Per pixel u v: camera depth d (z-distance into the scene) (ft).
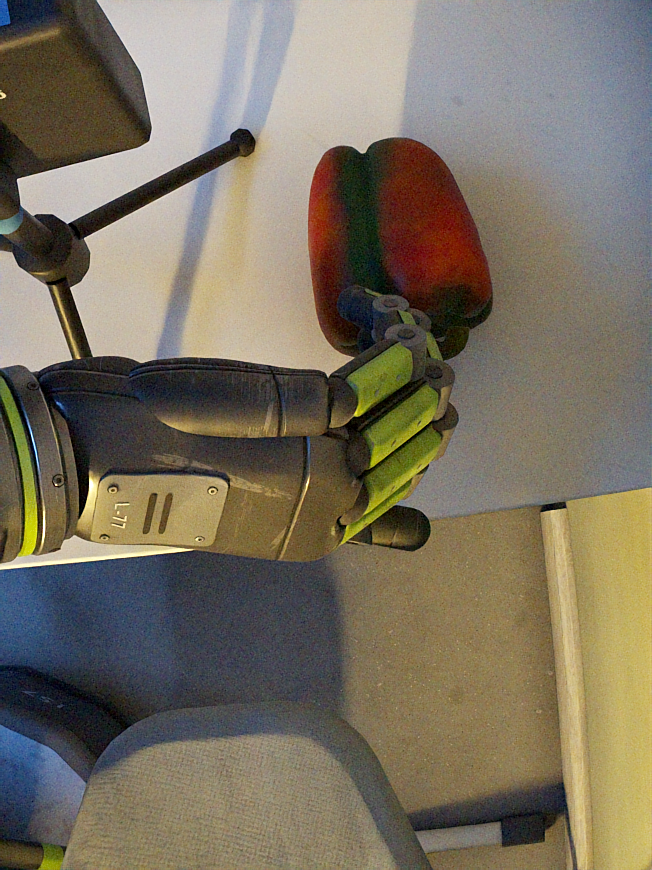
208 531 1.264
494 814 3.800
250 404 1.188
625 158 1.657
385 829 1.327
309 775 1.363
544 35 1.723
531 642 3.865
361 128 1.795
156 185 1.732
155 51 1.920
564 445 1.627
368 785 1.345
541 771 3.774
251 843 1.369
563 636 3.552
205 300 1.831
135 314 1.862
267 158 1.835
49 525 1.205
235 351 1.804
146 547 1.799
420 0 1.794
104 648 4.341
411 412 1.252
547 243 1.679
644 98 1.659
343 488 1.216
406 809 3.902
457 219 1.523
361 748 1.369
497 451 1.657
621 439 1.601
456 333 1.462
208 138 1.870
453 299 1.506
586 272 1.653
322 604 4.121
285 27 1.858
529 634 3.872
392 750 3.955
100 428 1.208
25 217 1.498
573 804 3.475
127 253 1.882
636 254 1.632
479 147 1.732
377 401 1.219
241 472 1.210
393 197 1.543
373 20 1.814
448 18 1.776
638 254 1.631
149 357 1.845
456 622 3.961
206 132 1.872
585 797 3.399
